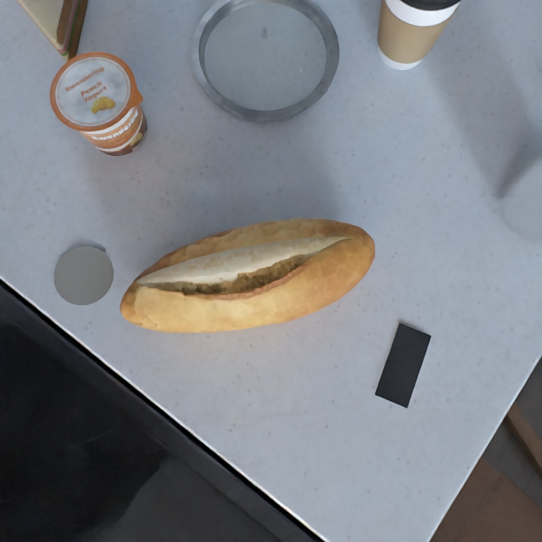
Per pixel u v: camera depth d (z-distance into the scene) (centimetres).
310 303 38.4
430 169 45.5
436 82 47.5
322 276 37.7
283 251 37.6
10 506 39.6
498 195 44.9
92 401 41.3
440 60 48.0
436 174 45.4
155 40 48.7
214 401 41.2
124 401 41.5
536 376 130.5
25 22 49.3
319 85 46.4
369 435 40.5
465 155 45.8
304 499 39.5
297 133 46.4
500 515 122.6
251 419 40.9
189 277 37.4
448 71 47.7
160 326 38.8
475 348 42.0
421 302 42.9
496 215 44.5
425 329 42.4
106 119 39.5
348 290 39.8
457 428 40.6
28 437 40.7
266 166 45.7
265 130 46.5
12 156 46.1
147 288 38.1
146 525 39.2
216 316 37.8
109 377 42.0
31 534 39.1
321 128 46.5
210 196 45.1
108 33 48.9
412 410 40.9
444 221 44.5
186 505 39.5
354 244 38.8
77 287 43.3
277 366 41.8
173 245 44.2
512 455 126.3
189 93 47.4
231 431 40.7
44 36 48.9
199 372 41.7
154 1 49.7
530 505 123.0
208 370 41.8
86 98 39.9
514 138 46.2
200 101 47.2
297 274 37.2
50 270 43.7
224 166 45.8
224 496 39.6
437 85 47.4
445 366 41.7
